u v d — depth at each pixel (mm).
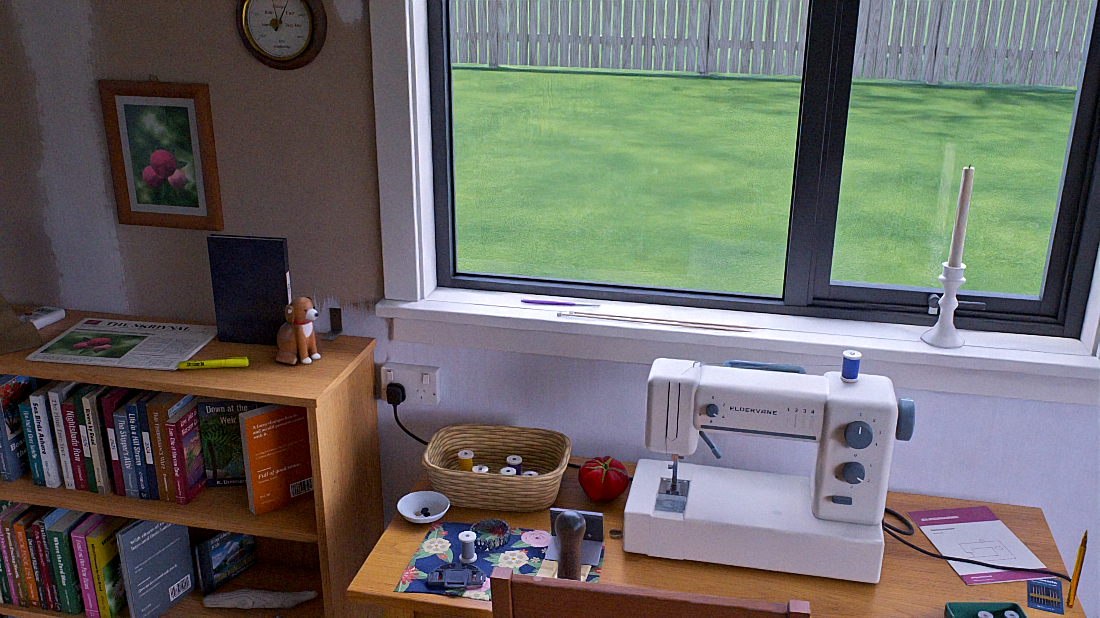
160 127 1954
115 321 2061
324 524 1854
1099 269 1733
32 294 2165
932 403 1829
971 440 1838
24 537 2051
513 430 1926
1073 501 1837
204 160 1951
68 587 2070
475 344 1968
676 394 1610
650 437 1647
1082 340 1792
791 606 1337
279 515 1931
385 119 1845
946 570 1646
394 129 1848
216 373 1850
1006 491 1857
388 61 1806
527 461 1937
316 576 2221
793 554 1608
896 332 1831
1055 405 1783
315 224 1966
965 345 1780
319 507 1843
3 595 2119
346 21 1814
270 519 1918
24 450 2063
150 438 1927
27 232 2113
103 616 2080
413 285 1949
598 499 1820
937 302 1838
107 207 2051
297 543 2223
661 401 1620
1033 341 1796
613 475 1808
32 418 1966
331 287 2006
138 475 1962
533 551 1689
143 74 1933
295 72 1867
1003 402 1801
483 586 1601
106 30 1918
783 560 1616
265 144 1930
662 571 1641
